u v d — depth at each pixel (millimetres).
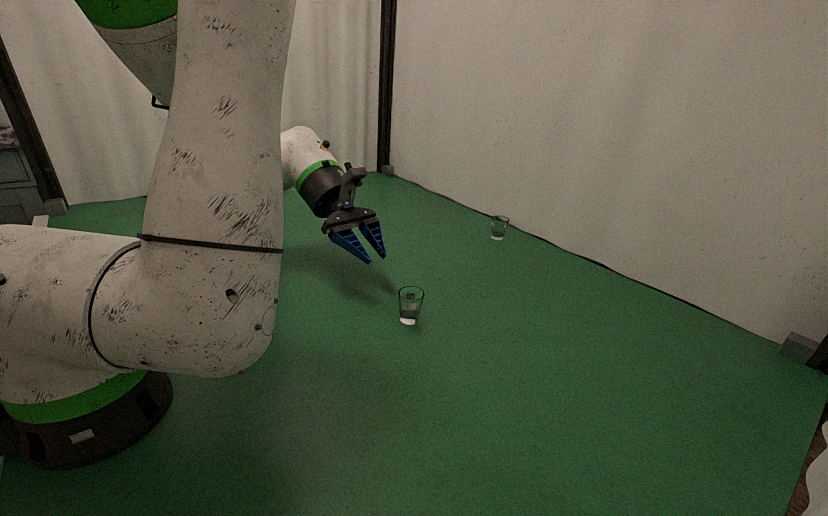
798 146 635
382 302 738
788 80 628
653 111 796
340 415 496
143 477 406
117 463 417
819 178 623
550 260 966
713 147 727
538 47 963
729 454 488
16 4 847
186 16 318
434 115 1313
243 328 336
